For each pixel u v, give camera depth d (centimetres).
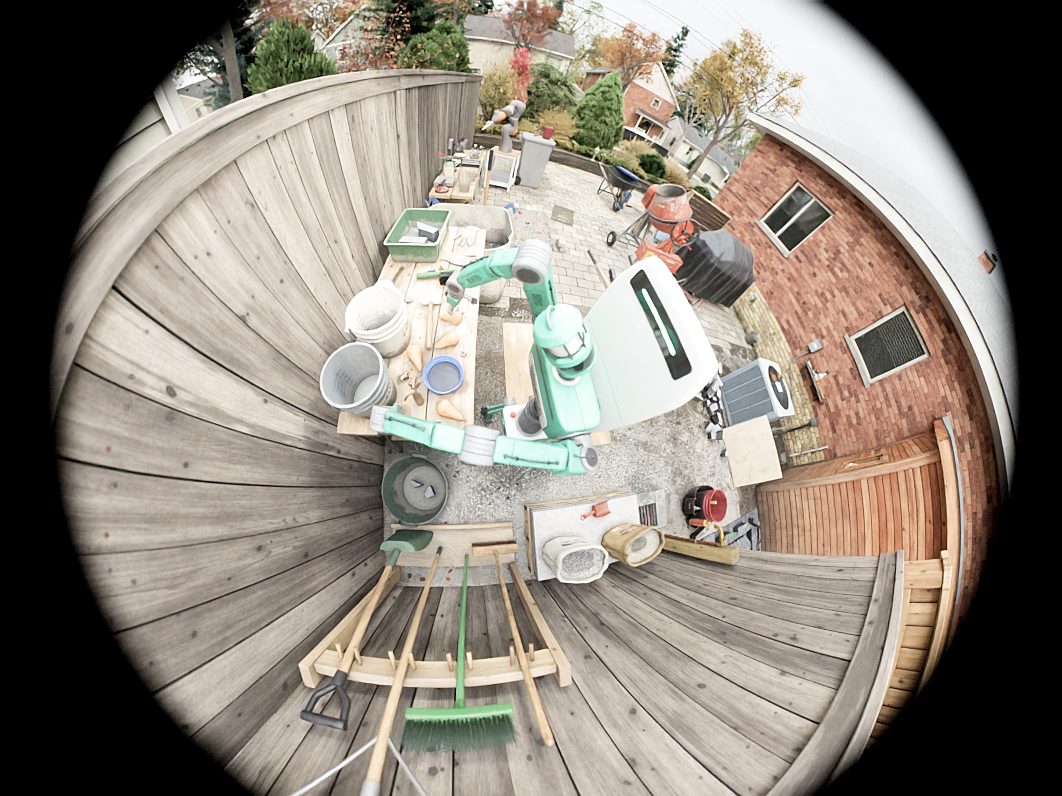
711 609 65.1
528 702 37.4
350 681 31.7
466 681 38.5
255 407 39.6
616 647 59.9
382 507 130.6
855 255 126.5
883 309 104.4
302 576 45.7
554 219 306.0
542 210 309.8
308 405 65.5
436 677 37.4
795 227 260.2
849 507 101.4
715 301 330.2
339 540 74.9
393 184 103.0
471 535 142.9
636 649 56.2
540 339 54.3
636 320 60.1
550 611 94.7
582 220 328.5
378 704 27.0
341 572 69.5
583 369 62.4
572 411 71.2
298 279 52.0
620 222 366.9
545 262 55.0
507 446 58.4
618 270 293.8
